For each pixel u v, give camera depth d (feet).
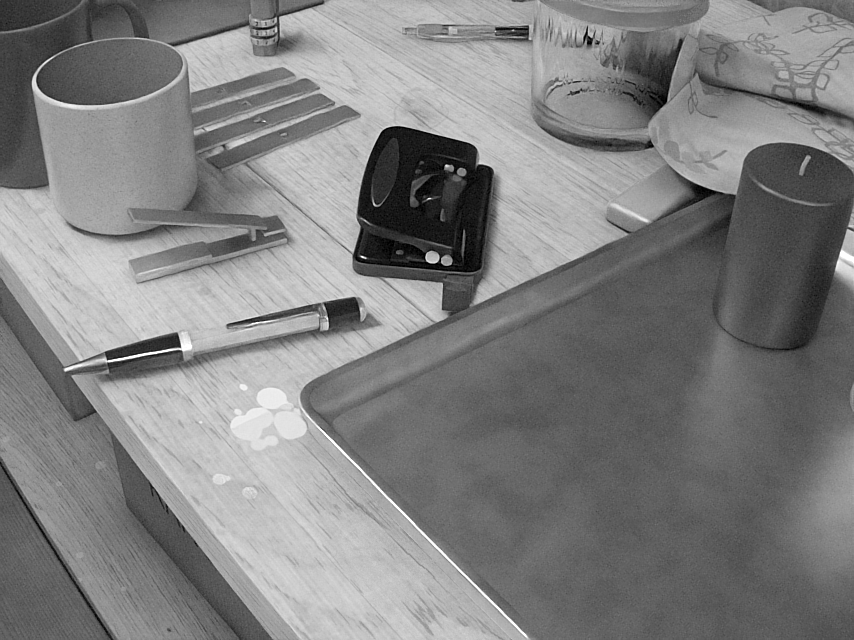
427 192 1.956
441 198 1.931
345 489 1.485
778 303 1.654
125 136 1.774
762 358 1.695
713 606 1.332
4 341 5.072
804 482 1.495
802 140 2.115
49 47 1.875
